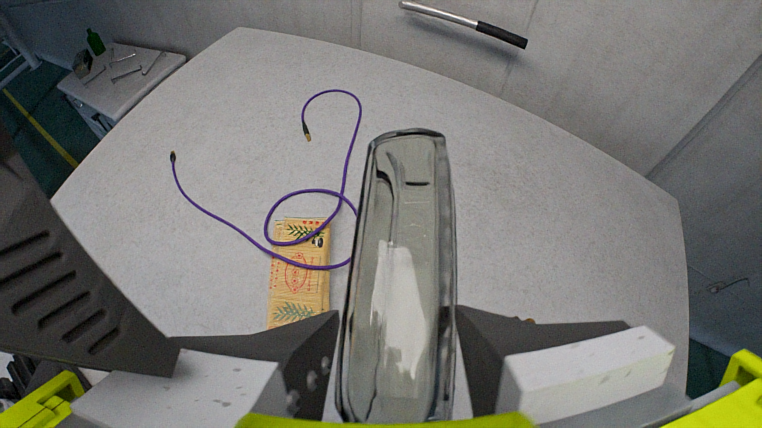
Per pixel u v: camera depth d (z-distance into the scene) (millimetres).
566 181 509
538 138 560
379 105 567
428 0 628
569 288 403
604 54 517
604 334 55
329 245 419
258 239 415
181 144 498
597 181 518
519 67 667
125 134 510
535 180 502
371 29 766
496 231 446
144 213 420
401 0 605
